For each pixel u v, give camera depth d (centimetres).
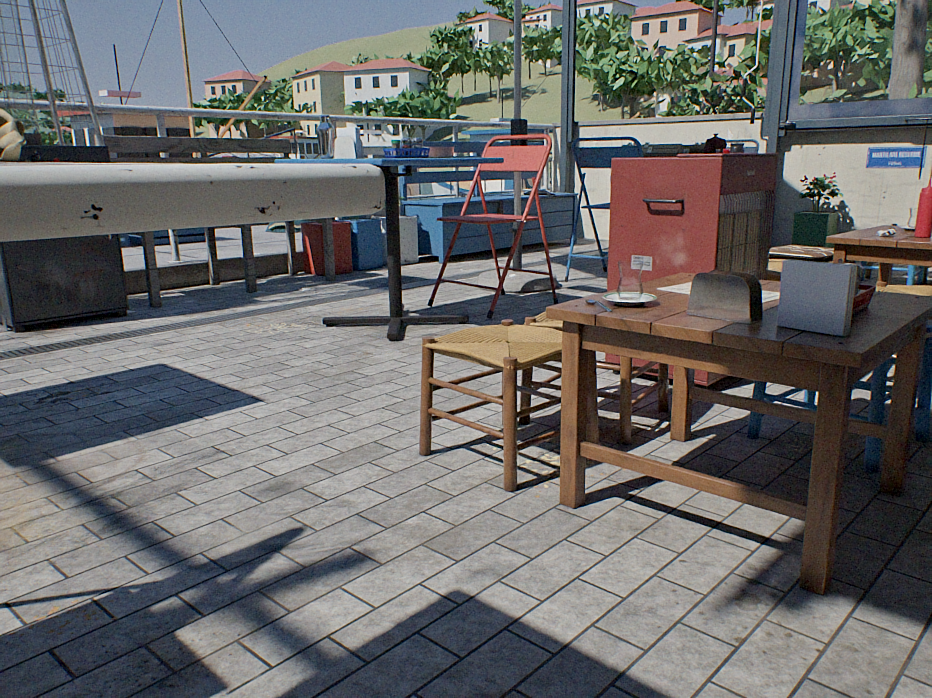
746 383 252.0
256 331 334.1
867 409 225.7
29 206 27.5
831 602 129.1
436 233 542.0
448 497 169.5
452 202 537.4
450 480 178.3
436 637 120.3
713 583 134.8
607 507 164.0
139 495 172.3
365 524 157.4
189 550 147.9
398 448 198.2
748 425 203.4
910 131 512.8
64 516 162.7
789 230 577.1
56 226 28.4
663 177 235.9
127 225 30.3
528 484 175.8
